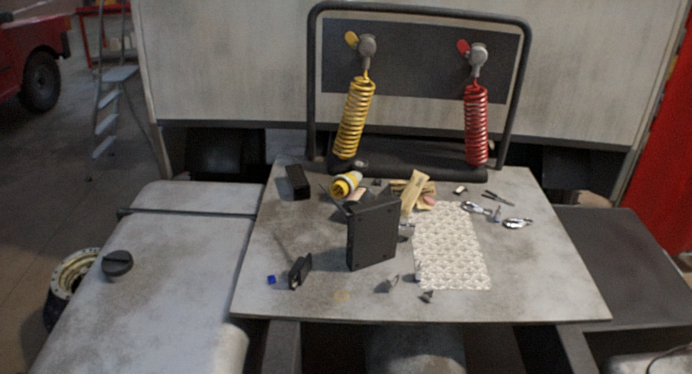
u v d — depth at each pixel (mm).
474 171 1686
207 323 1122
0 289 2312
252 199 1606
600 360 1389
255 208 1567
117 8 5465
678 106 1964
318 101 1759
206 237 1414
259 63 1665
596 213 1814
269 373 988
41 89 4507
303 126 1824
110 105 4747
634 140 1823
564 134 1819
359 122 1573
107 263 1207
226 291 1224
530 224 1475
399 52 1503
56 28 4525
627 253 1589
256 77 1699
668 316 1307
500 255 1346
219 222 1484
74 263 1884
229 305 1189
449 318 1129
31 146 3883
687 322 1281
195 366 1008
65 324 1067
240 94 1741
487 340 2282
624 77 1648
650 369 1064
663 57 1584
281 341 1069
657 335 1298
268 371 993
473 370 2121
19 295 2294
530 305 1172
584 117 1767
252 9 1540
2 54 3672
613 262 1542
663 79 1859
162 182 1686
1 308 2191
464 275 1263
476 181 1689
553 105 1742
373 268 1277
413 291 1207
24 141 3973
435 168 1686
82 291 1178
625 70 1630
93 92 5117
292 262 1282
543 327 1209
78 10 5439
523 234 1440
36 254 2610
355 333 2300
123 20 2999
